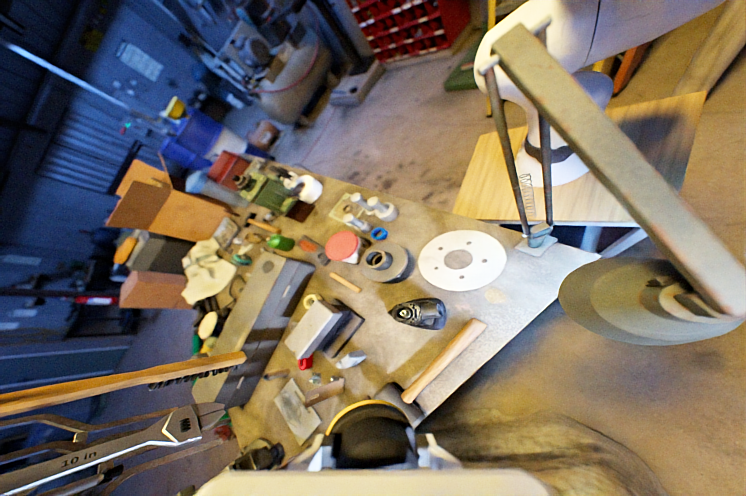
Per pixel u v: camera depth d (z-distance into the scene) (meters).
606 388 0.845
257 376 0.754
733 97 0.891
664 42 1.071
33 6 3.334
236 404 0.729
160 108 5.129
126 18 4.184
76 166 5.041
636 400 0.798
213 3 2.951
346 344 0.616
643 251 0.900
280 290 0.702
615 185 0.144
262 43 2.154
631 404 0.802
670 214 0.137
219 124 2.608
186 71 5.011
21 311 3.813
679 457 0.717
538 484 0.122
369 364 0.559
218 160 1.565
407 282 0.569
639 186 0.139
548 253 0.423
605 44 0.259
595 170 0.148
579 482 0.677
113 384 0.308
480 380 1.071
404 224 0.630
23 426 4.135
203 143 2.533
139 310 4.779
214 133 2.532
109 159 5.265
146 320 4.292
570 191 0.506
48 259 5.205
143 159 5.607
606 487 0.644
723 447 0.681
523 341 1.025
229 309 1.009
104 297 3.157
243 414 0.764
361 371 0.566
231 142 2.679
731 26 0.701
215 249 1.314
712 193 0.846
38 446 0.290
